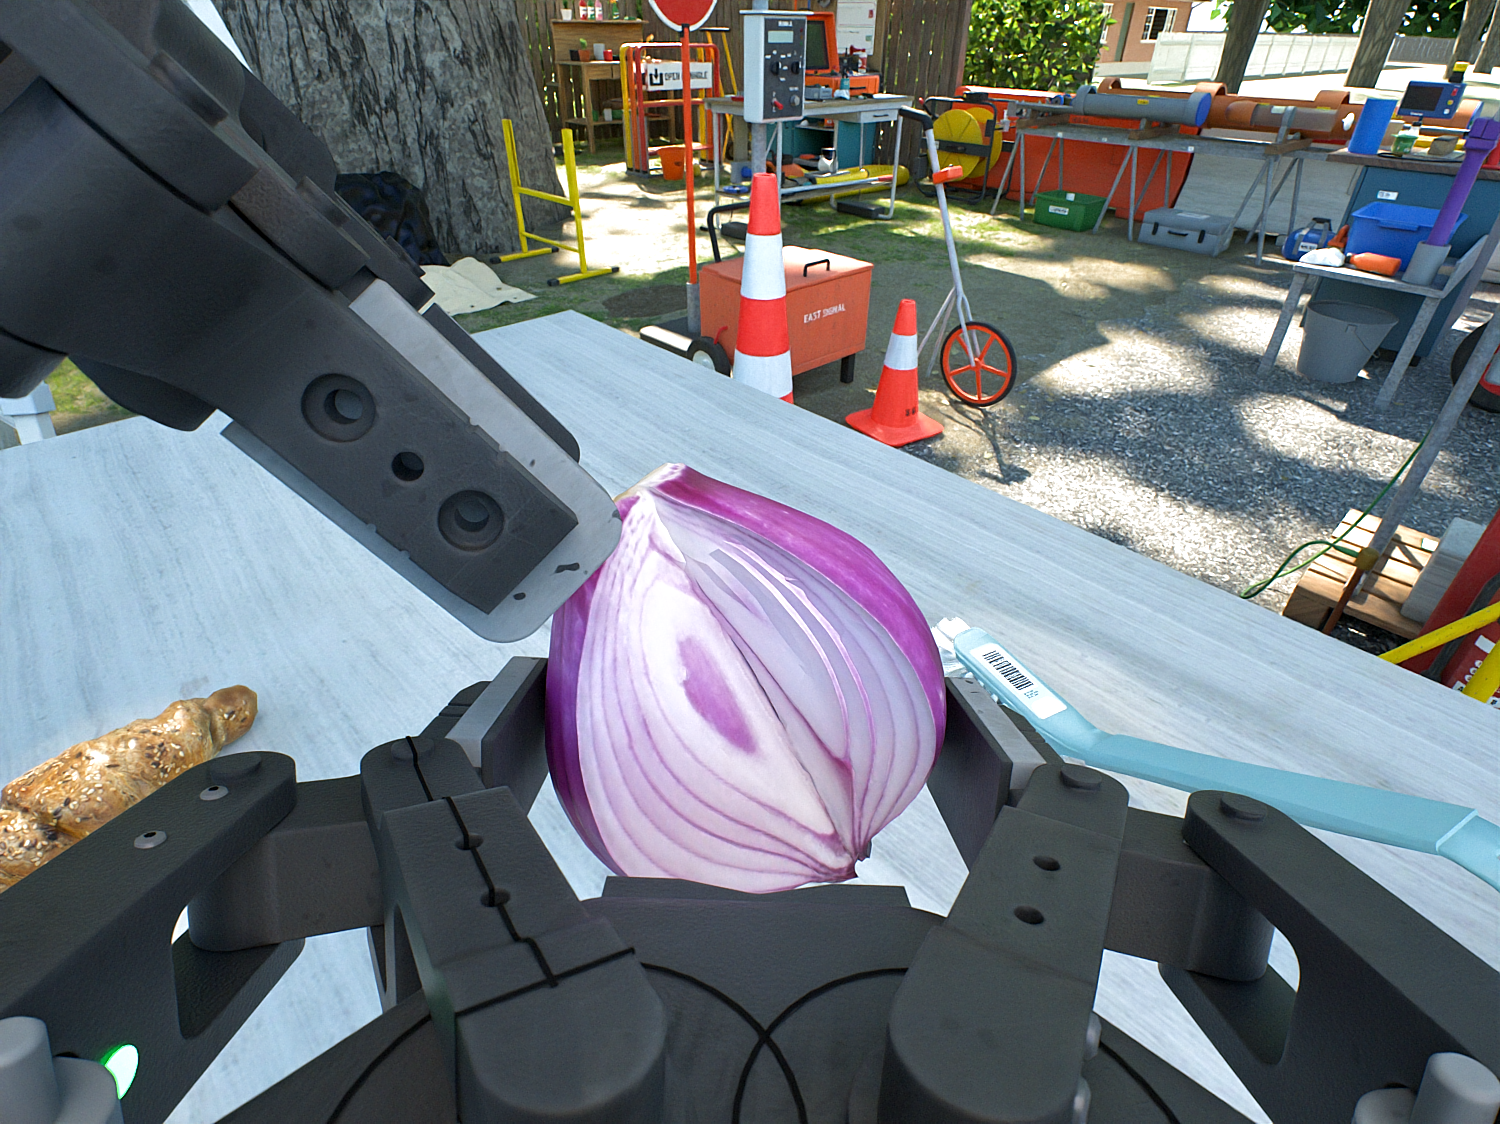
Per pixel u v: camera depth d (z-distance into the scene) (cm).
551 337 98.6
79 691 46.0
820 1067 5.6
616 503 12.3
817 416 79.6
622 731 11.8
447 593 8.6
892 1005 5.1
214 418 77.7
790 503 65.2
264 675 47.3
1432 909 35.4
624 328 355.1
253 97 11.0
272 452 7.7
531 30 796.6
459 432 7.6
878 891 7.8
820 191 508.2
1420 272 266.8
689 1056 5.6
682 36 276.1
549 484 8.6
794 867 13.5
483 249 465.2
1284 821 9.3
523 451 8.5
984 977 5.4
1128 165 568.5
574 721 11.4
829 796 13.7
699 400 82.6
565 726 11.5
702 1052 5.6
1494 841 23.3
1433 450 162.7
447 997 5.1
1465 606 148.3
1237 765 31.0
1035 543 60.6
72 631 50.5
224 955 8.7
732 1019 6.0
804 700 12.9
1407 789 41.1
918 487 67.7
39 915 6.4
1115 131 546.9
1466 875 36.9
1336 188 486.2
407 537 7.7
